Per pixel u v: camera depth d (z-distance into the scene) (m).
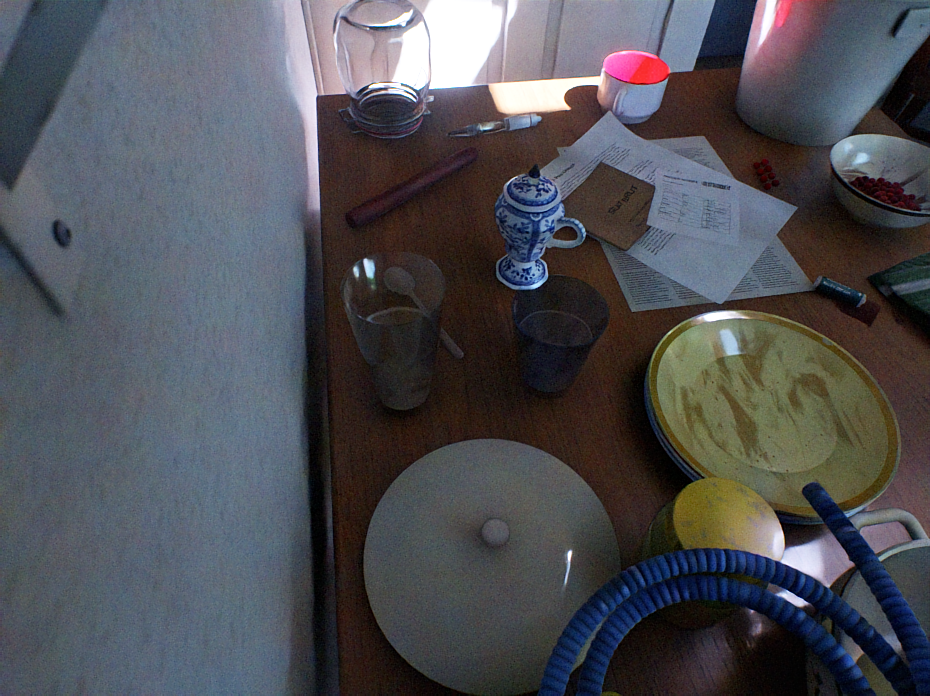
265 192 0.482
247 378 0.347
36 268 0.142
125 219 0.203
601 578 0.443
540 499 0.468
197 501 0.240
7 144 0.127
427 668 0.407
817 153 0.819
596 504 0.483
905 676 0.333
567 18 1.307
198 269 0.279
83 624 0.149
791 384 0.552
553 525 0.455
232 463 0.295
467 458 0.498
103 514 0.165
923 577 0.427
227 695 0.247
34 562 0.132
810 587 0.353
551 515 0.460
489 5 1.240
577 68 1.405
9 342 0.133
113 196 0.196
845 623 0.348
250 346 0.364
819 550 0.477
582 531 0.459
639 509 0.494
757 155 0.812
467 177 0.765
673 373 0.547
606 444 0.531
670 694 0.412
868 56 0.711
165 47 0.270
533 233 0.575
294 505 0.443
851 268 0.680
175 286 0.245
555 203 0.570
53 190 0.159
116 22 0.217
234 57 0.423
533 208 0.563
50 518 0.140
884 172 0.754
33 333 0.143
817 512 0.417
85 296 0.170
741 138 0.837
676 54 1.443
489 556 0.436
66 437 0.151
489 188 0.752
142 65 0.238
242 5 0.481
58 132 0.166
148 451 0.199
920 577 0.427
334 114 0.847
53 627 0.136
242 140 0.416
